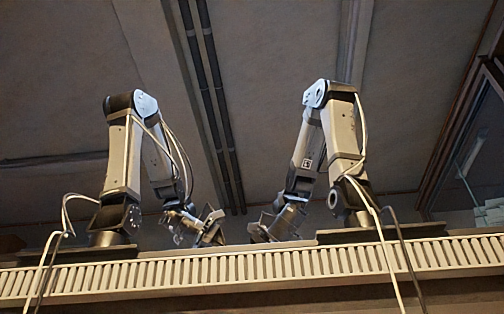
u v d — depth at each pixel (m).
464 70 2.392
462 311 0.659
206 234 0.971
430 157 2.974
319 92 0.839
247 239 3.225
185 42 2.179
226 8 2.031
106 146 2.821
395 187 3.336
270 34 2.157
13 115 2.560
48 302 0.517
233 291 0.508
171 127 2.454
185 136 2.521
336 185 0.710
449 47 2.260
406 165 3.104
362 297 0.502
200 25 2.101
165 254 0.573
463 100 1.682
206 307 0.513
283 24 2.112
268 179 3.190
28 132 2.686
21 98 2.452
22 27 2.078
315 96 0.863
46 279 0.488
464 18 2.119
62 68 2.287
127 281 0.509
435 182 2.095
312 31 2.151
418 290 0.435
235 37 2.165
